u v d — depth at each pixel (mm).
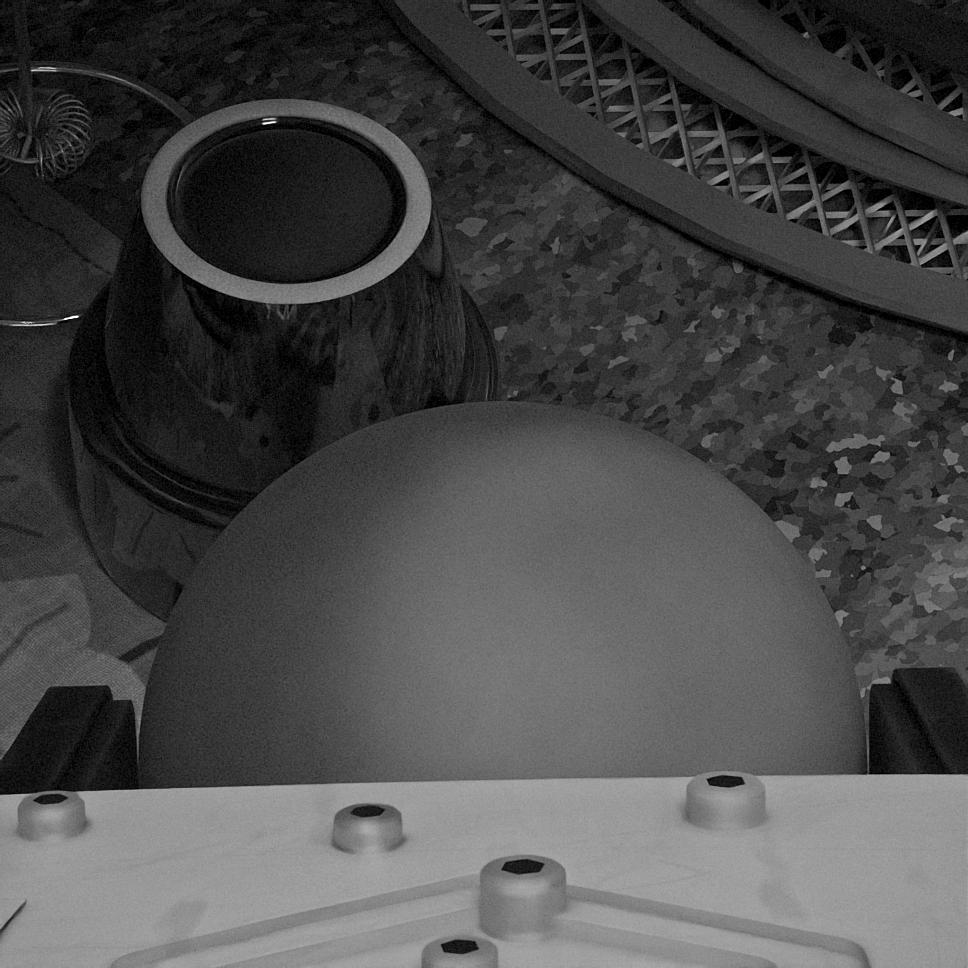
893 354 530
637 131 567
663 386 521
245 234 432
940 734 206
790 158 562
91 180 547
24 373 511
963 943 131
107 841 149
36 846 149
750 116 554
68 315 517
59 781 203
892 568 496
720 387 522
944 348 532
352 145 447
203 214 434
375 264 427
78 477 472
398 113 566
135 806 155
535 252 542
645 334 530
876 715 224
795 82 555
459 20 576
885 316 537
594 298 535
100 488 460
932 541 501
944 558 498
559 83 567
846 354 530
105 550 474
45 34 574
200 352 430
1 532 486
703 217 542
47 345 516
